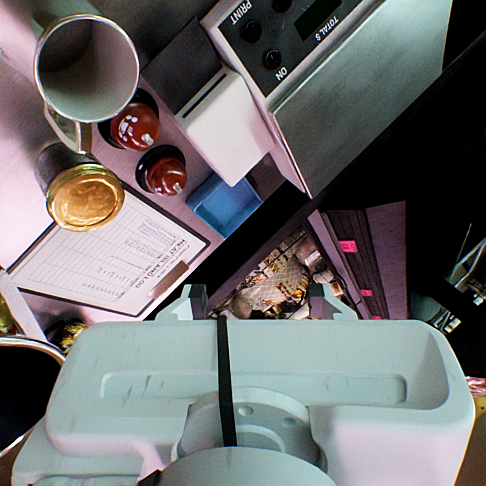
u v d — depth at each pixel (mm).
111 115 360
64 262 596
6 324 317
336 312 237
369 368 185
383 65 594
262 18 470
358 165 906
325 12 496
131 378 192
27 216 513
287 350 197
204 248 804
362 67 566
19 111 425
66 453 171
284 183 915
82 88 394
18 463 172
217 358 196
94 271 648
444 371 175
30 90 418
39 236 543
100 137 502
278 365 190
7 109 417
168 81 463
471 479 9063
